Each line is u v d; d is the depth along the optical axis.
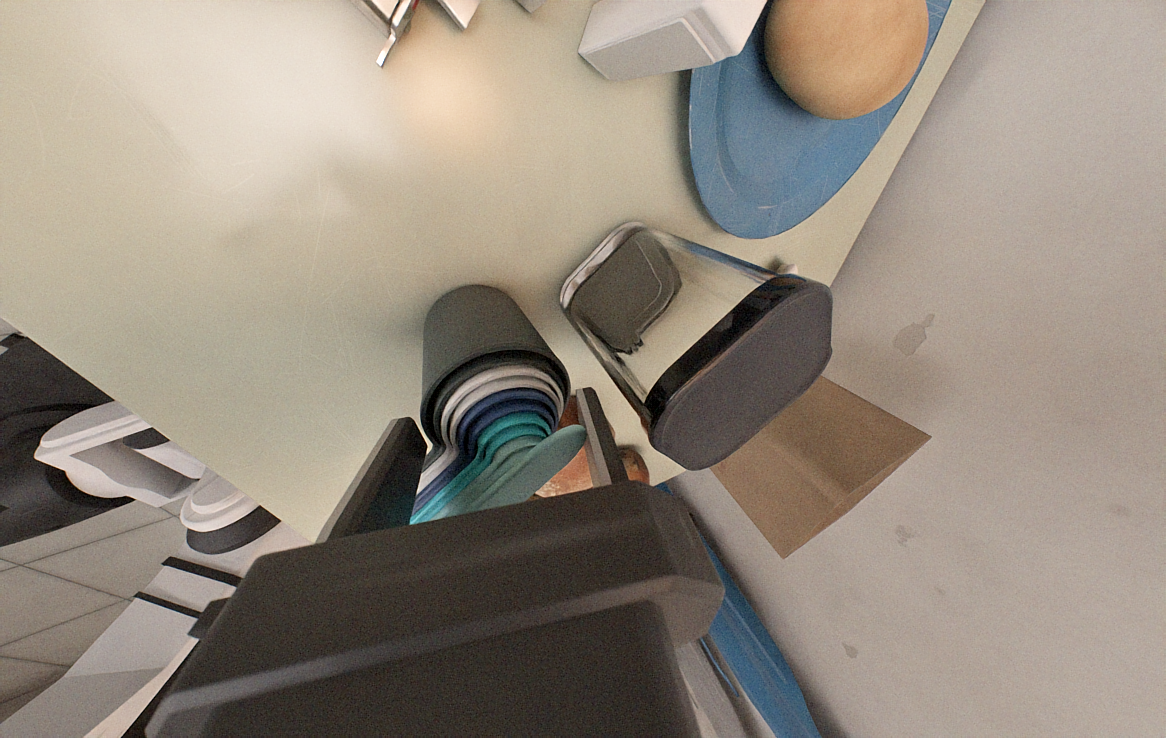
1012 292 0.274
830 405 0.280
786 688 0.588
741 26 0.090
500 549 0.066
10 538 0.494
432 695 0.050
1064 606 0.292
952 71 0.273
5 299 0.115
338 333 0.171
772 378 0.148
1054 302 0.256
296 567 0.066
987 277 0.284
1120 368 0.237
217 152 0.117
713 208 0.210
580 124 0.163
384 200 0.146
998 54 0.250
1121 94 0.212
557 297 0.218
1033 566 0.303
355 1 0.103
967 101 0.270
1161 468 0.232
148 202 0.116
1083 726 0.300
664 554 0.063
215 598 0.325
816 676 0.594
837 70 0.161
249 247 0.135
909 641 0.425
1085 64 0.220
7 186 0.102
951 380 0.323
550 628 0.056
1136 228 0.218
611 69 0.140
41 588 0.899
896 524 0.403
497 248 0.181
